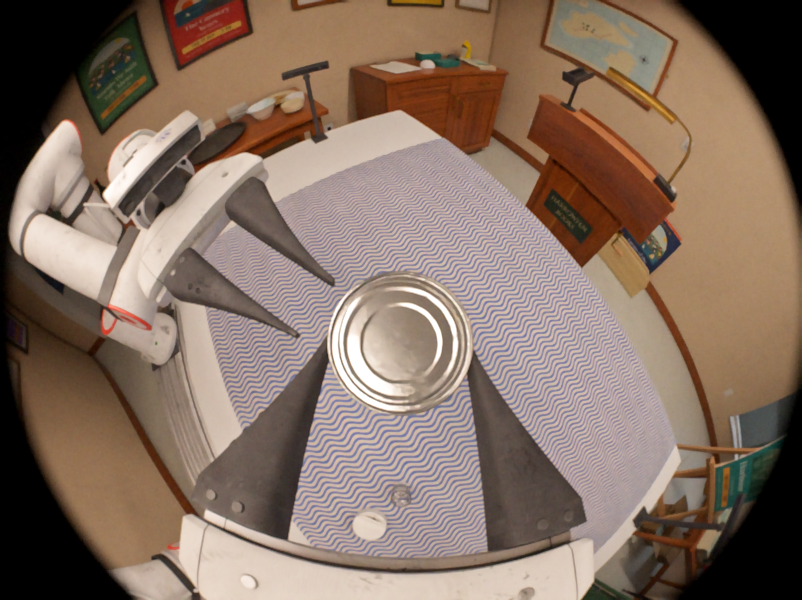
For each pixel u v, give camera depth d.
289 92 1.072
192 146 0.121
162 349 0.456
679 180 0.867
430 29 1.156
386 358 0.137
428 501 0.427
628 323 1.445
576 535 0.348
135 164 0.084
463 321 0.141
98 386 0.821
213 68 0.705
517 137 2.021
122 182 0.079
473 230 0.702
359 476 0.448
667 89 0.527
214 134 0.930
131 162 0.082
